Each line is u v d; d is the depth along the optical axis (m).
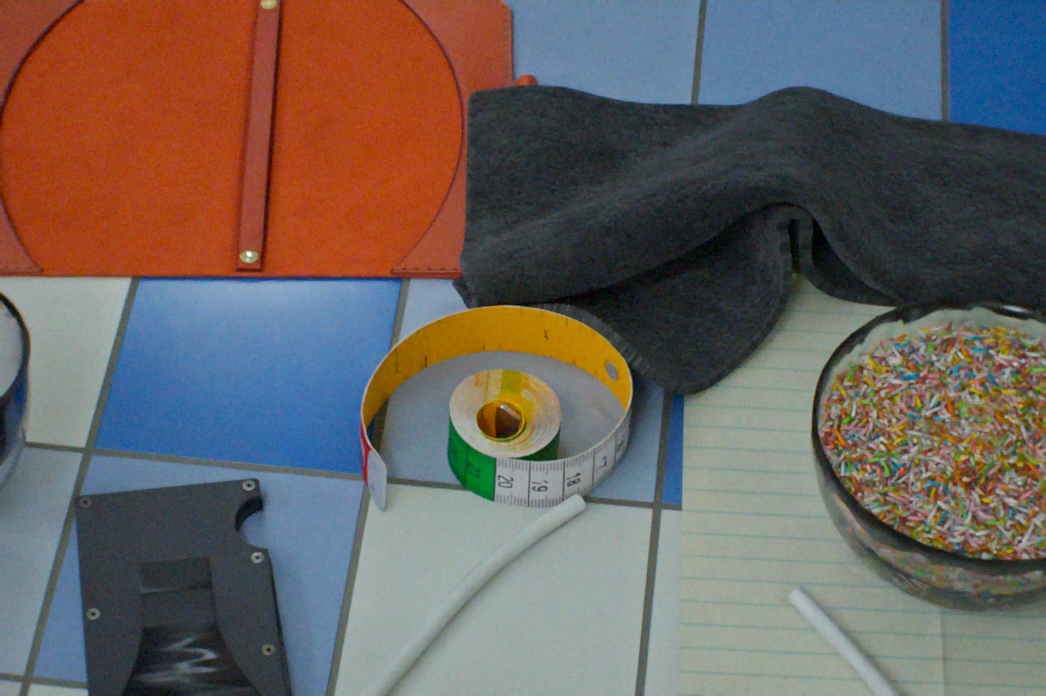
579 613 0.785
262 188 0.893
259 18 0.952
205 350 0.850
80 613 0.780
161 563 0.776
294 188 0.897
